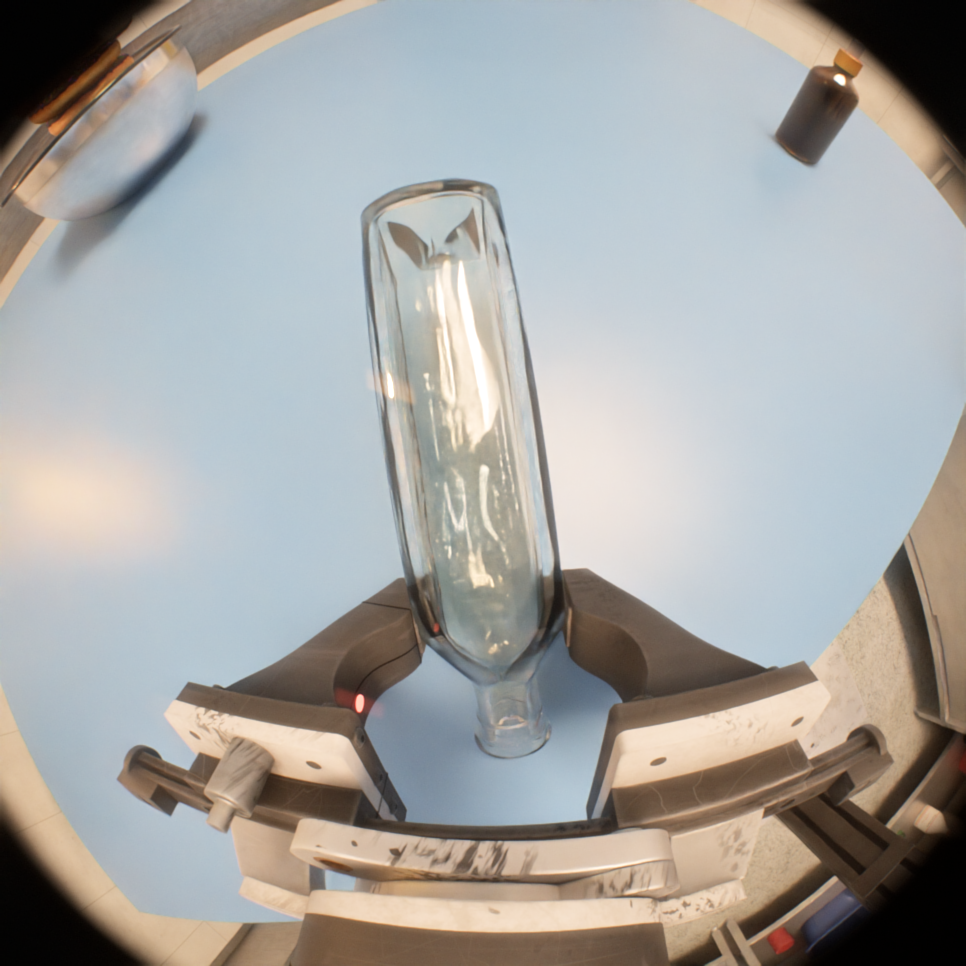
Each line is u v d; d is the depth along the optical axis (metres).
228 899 0.135
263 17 0.249
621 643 0.091
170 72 0.126
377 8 0.245
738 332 0.158
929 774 0.508
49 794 0.363
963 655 0.480
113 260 0.204
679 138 0.176
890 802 0.657
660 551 0.149
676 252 0.165
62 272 0.218
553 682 0.146
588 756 0.141
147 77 0.110
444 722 0.147
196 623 0.160
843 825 0.166
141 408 0.178
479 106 0.189
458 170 0.180
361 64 0.213
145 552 0.167
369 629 0.099
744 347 0.157
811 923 0.426
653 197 0.170
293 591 0.158
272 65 0.234
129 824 0.146
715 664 0.071
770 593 0.143
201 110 0.233
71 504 0.177
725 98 0.183
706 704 0.053
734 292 0.160
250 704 0.060
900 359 0.148
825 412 0.150
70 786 0.152
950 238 0.153
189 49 0.227
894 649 0.781
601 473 0.155
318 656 0.088
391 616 0.104
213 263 0.187
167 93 0.140
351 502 0.161
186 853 0.142
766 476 0.149
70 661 0.164
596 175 0.174
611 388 0.159
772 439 0.151
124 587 0.166
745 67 0.192
